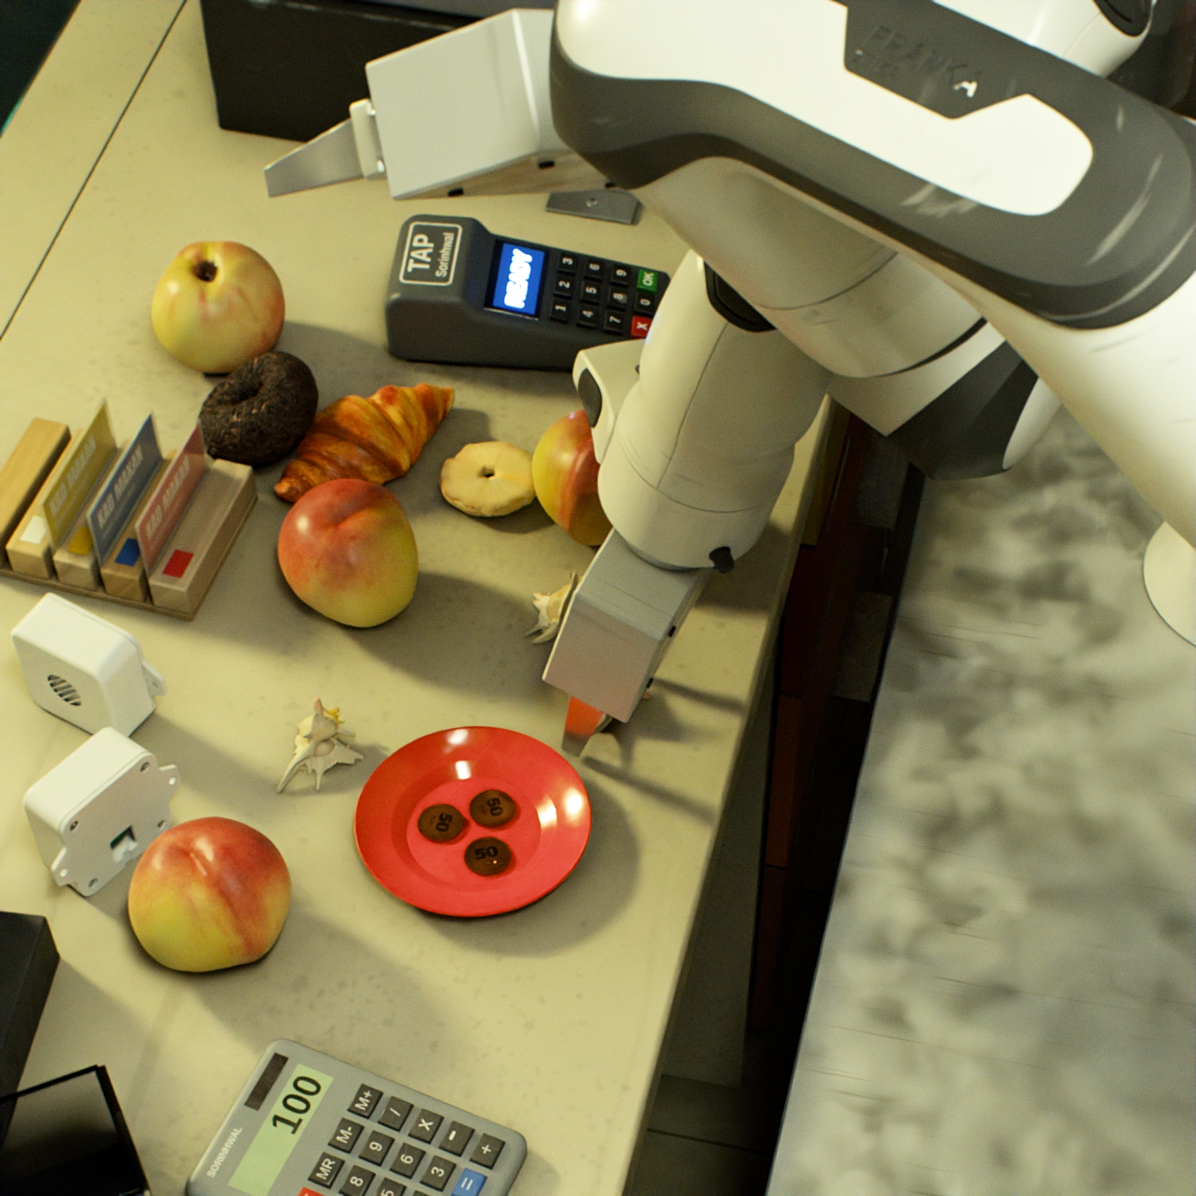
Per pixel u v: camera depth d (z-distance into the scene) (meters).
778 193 0.748
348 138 0.953
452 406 1.542
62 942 1.318
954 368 1.151
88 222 1.644
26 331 1.584
